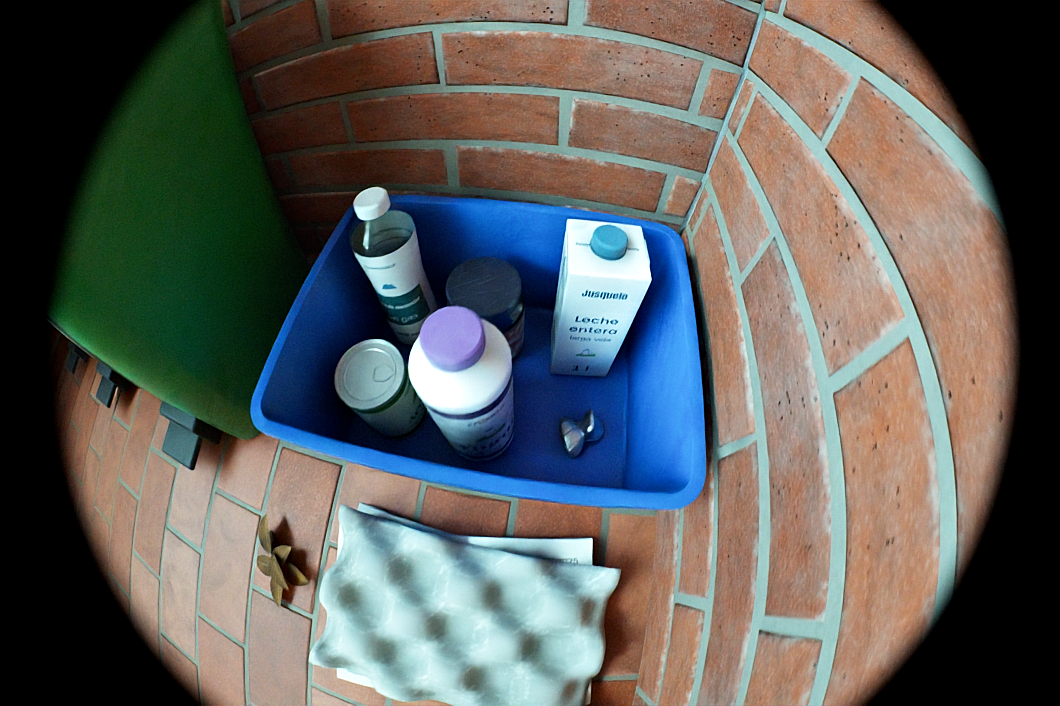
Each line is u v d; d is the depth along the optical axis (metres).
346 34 0.239
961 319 0.064
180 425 0.321
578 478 0.397
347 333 0.391
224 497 0.349
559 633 0.289
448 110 0.329
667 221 0.424
